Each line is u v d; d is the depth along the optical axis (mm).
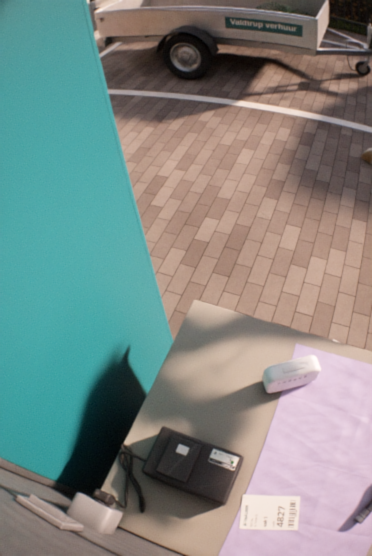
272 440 851
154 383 968
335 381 917
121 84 4021
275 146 3012
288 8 3939
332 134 3074
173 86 3838
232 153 2998
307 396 904
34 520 382
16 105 519
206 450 808
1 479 552
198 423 896
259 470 813
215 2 4247
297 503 755
